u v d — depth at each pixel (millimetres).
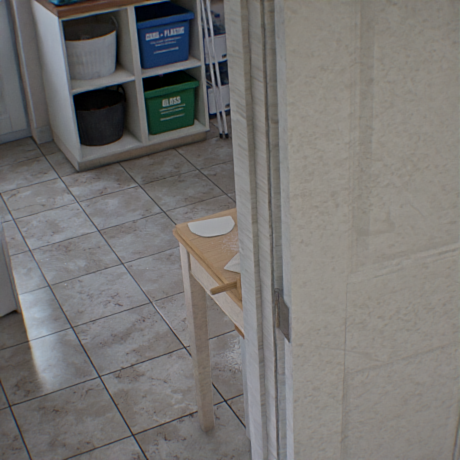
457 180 1282
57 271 3344
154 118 4252
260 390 1527
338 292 1307
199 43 4118
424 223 1303
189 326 2285
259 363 1492
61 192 3991
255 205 1321
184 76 4373
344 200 1221
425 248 1336
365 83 1143
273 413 1528
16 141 4612
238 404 2576
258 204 1316
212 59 4524
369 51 1118
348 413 1478
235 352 2811
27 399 2643
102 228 3645
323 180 1190
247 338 1542
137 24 3939
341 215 1233
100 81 3994
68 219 3739
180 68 4127
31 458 2400
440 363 1486
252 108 1233
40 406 2610
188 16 4046
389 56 1129
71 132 4084
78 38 4045
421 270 1347
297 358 1348
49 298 3170
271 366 1467
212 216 2145
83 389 2678
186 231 2083
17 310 3092
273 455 1598
